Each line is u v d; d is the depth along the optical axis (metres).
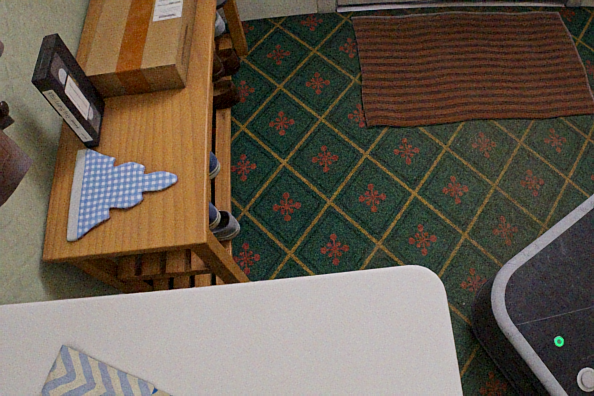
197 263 0.920
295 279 0.426
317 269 1.196
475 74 1.417
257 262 1.199
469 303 1.171
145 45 0.788
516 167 1.310
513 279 0.933
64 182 0.765
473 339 1.139
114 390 0.381
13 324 0.401
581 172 1.310
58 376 0.379
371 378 0.395
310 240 1.222
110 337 0.401
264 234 1.226
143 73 0.780
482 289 1.064
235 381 0.391
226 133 1.246
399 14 1.510
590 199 1.005
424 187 1.281
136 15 0.814
